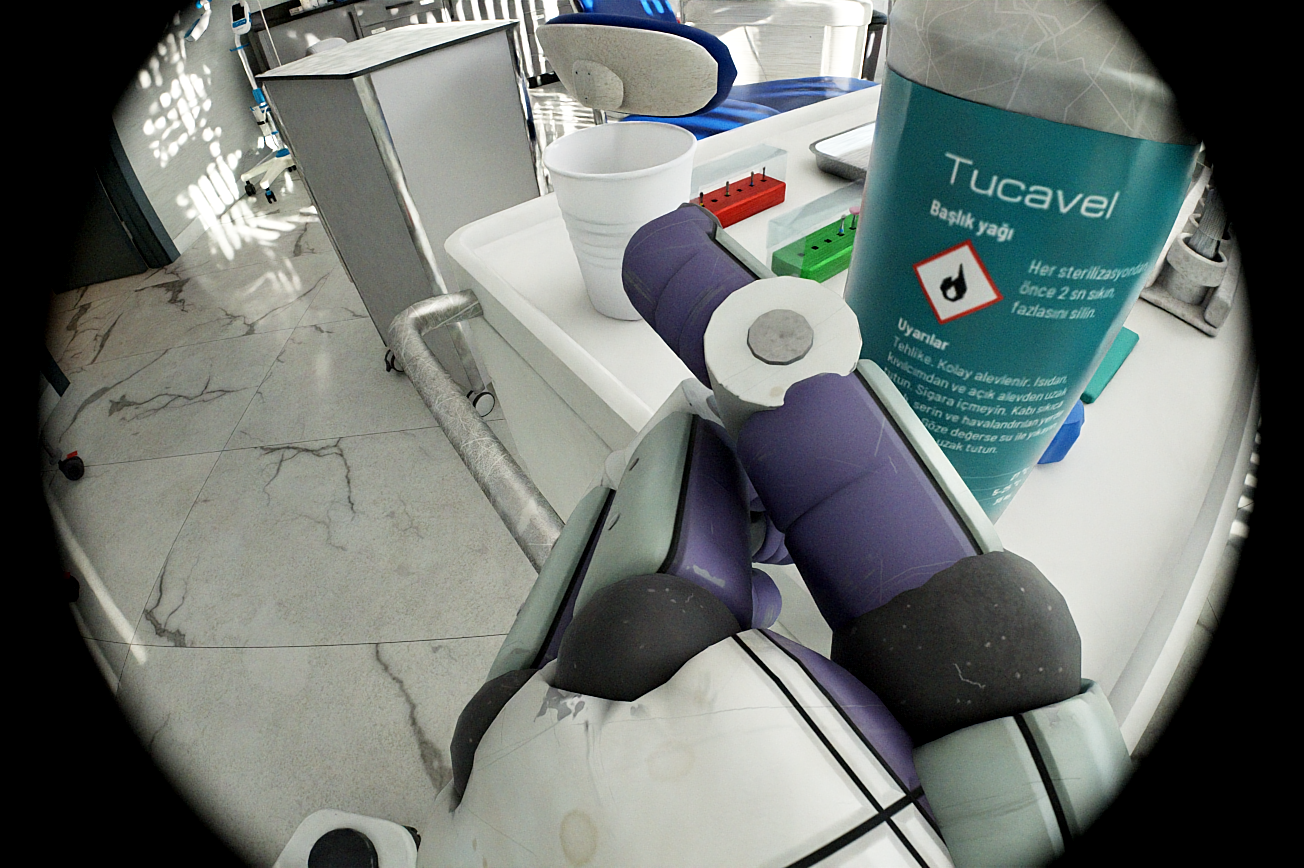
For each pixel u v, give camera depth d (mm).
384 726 914
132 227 2254
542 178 1310
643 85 905
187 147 2556
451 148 1076
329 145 1056
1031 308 92
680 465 62
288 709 937
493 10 3505
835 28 1948
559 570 69
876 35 2768
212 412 1579
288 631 1053
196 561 1186
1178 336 243
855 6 1870
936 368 110
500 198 1234
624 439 222
